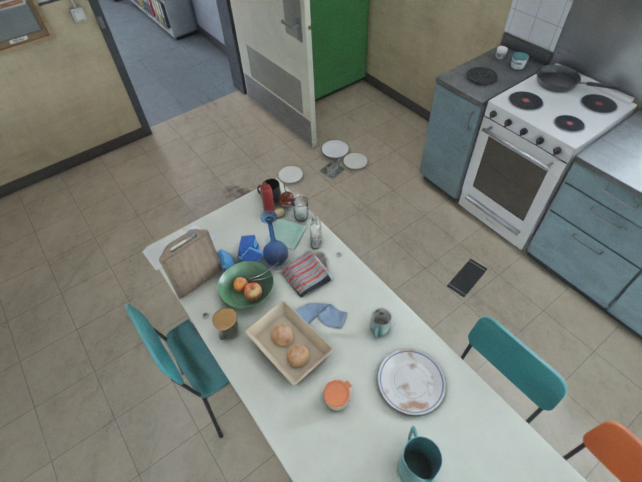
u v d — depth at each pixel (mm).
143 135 3845
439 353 1711
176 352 2059
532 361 1596
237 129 3888
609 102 2440
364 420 1560
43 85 3129
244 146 3734
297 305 1869
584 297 2695
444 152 2977
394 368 1670
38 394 2417
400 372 1660
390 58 3872
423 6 3302
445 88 2690
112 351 2566
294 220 2179
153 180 3498
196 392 1888
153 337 1800
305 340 1760
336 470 1461
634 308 2364
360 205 3251
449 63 3367
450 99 2700
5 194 3428
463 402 1589
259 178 3473
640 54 2306
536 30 2692
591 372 2397
